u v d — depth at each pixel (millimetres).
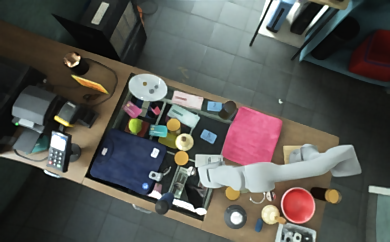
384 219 1719
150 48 2102
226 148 976
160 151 966
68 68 1057
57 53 1073
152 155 959
